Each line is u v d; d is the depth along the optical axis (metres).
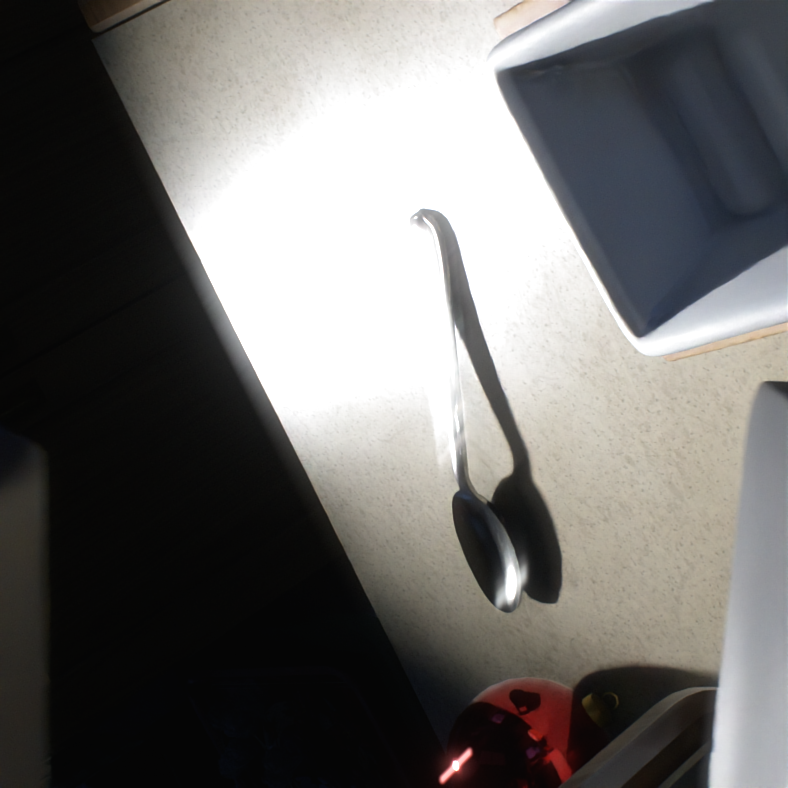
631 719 0.730
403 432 0.752
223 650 2.515
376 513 0.793
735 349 0.600
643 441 0.652
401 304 0.715
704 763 0.710
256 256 0.770
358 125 0.685
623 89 0.543
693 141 0.535
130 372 2.197
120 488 2.174
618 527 0.683
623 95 0.543
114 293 2.184
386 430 0.760
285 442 2.276
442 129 0.653
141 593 2.179
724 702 0.109
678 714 0.531
